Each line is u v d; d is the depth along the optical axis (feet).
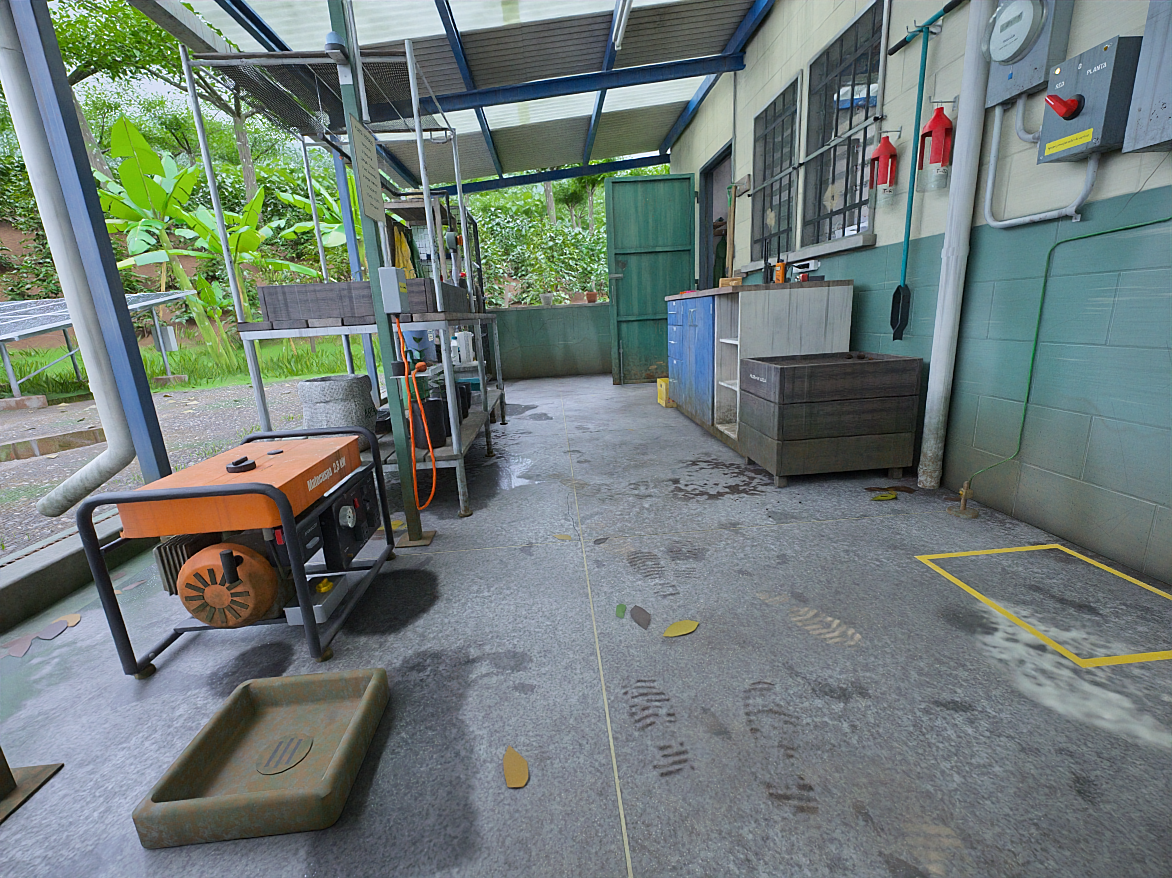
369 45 10.034
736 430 9.029
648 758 2.918
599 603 4.503
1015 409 5.638
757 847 2.408
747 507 6.460
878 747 2.908
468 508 6.692
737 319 9.146
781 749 2.929
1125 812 2.476
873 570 4.801
